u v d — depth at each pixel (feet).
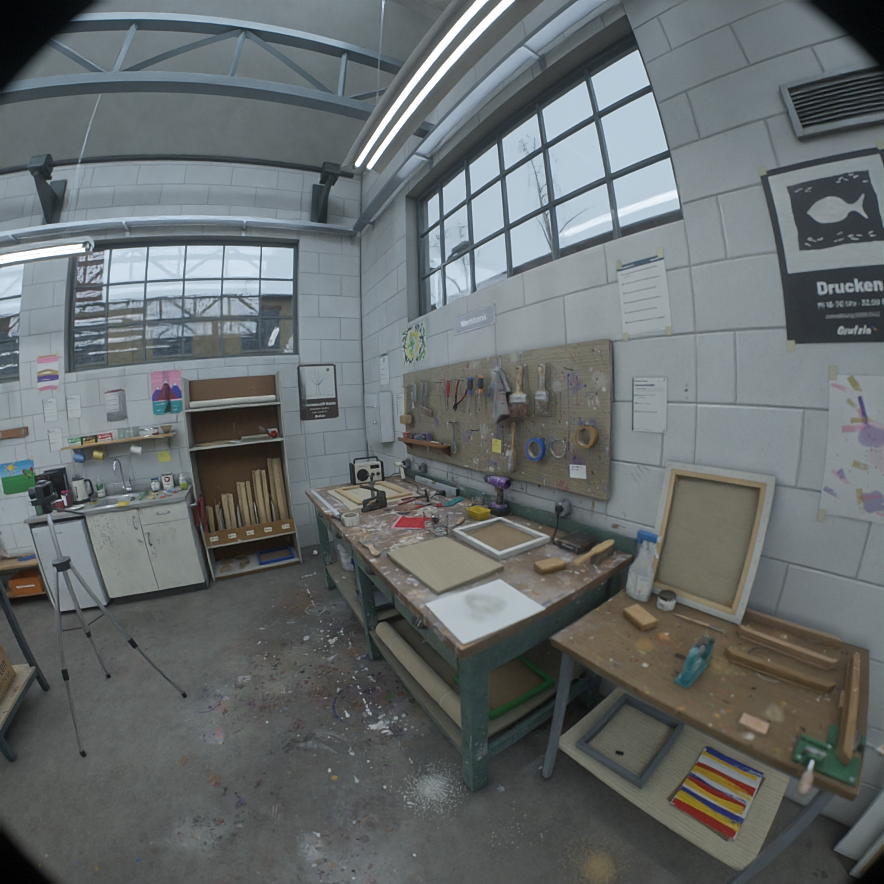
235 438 10.120
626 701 3.995
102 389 7.562
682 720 2.010
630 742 3.319
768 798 1.963
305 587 9.144
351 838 2.759
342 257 11.212
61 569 3.369
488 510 6.196
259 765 3.636
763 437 2.875
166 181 7.304
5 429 5.746
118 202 6.603
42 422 6.506
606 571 3.980
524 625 3.210
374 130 4.179
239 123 7.171
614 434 4.498
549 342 5.218
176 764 3.261
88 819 1.858
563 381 4.978
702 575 3.337
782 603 2.726
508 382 5.977
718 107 2.229
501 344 6.145
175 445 9.110
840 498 2.224
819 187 1.770
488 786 3.565
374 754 4.107
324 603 8.365
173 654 5.700
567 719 4.613
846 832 1.347
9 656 3.883
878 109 0.932
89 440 7.209
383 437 10.414
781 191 2.098
